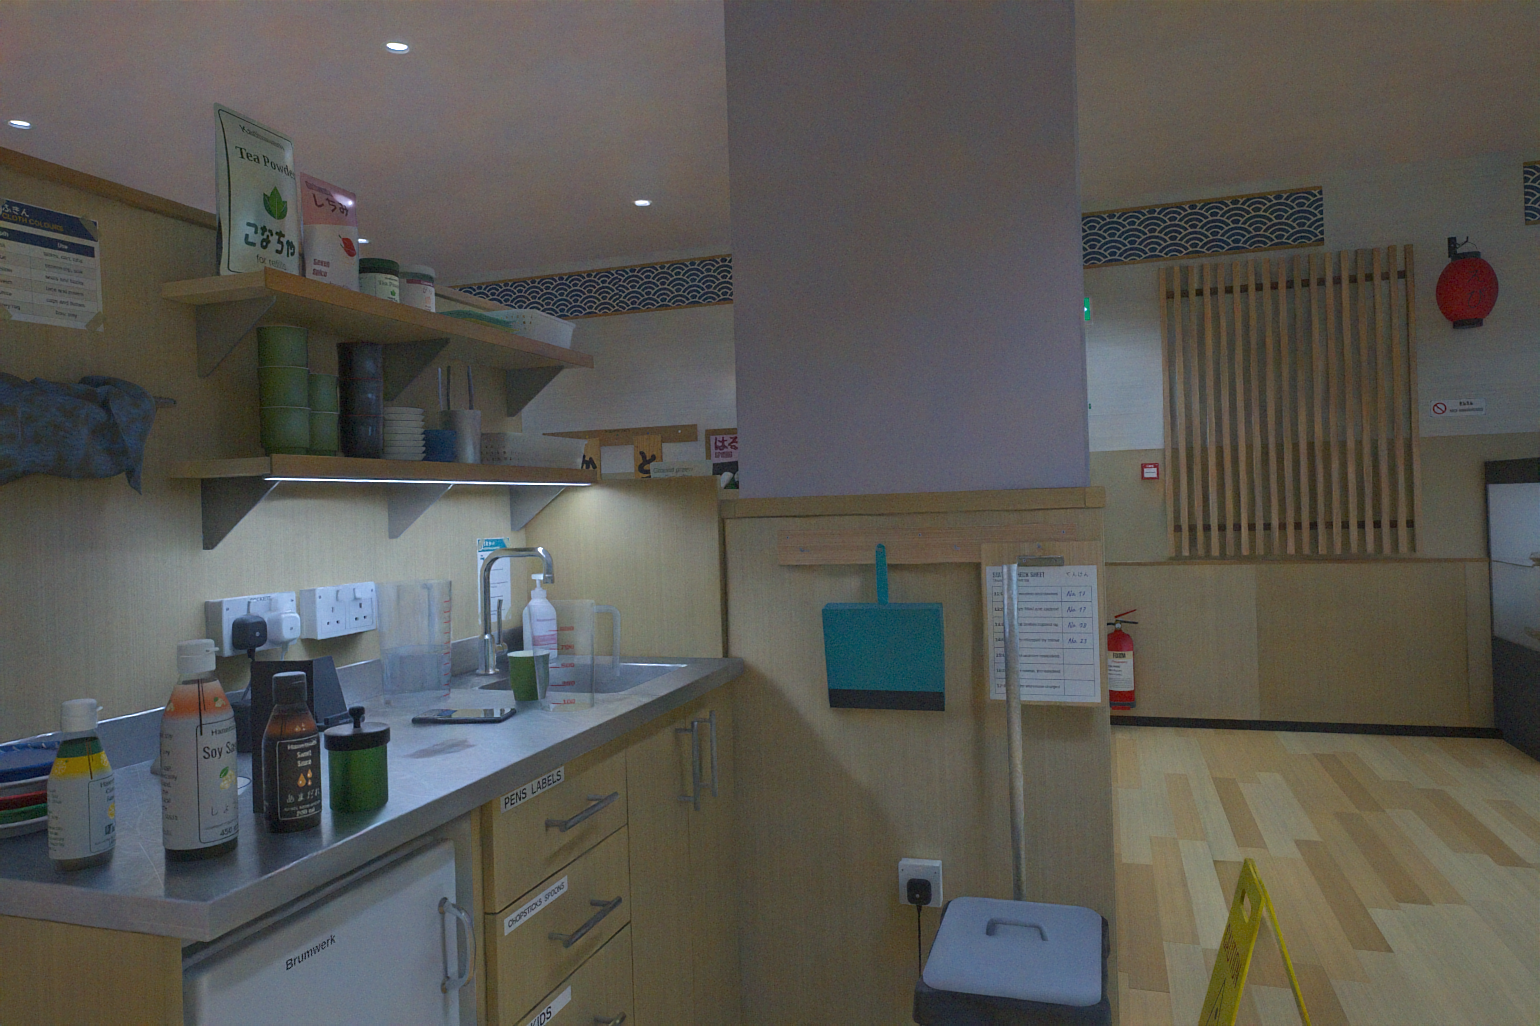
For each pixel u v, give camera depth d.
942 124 2.133
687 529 2.262
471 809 1.261
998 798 2.077
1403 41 3.630
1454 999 2.435
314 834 1.073
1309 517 5.141
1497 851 3.400
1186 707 5.312
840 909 2.183
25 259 1.289
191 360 1.522
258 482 1.496
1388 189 5.021
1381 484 4.998
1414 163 4.986
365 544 1.868
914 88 2.151
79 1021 0.938
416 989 1.237
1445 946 2.715
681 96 3.912
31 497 1.289
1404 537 4.969
